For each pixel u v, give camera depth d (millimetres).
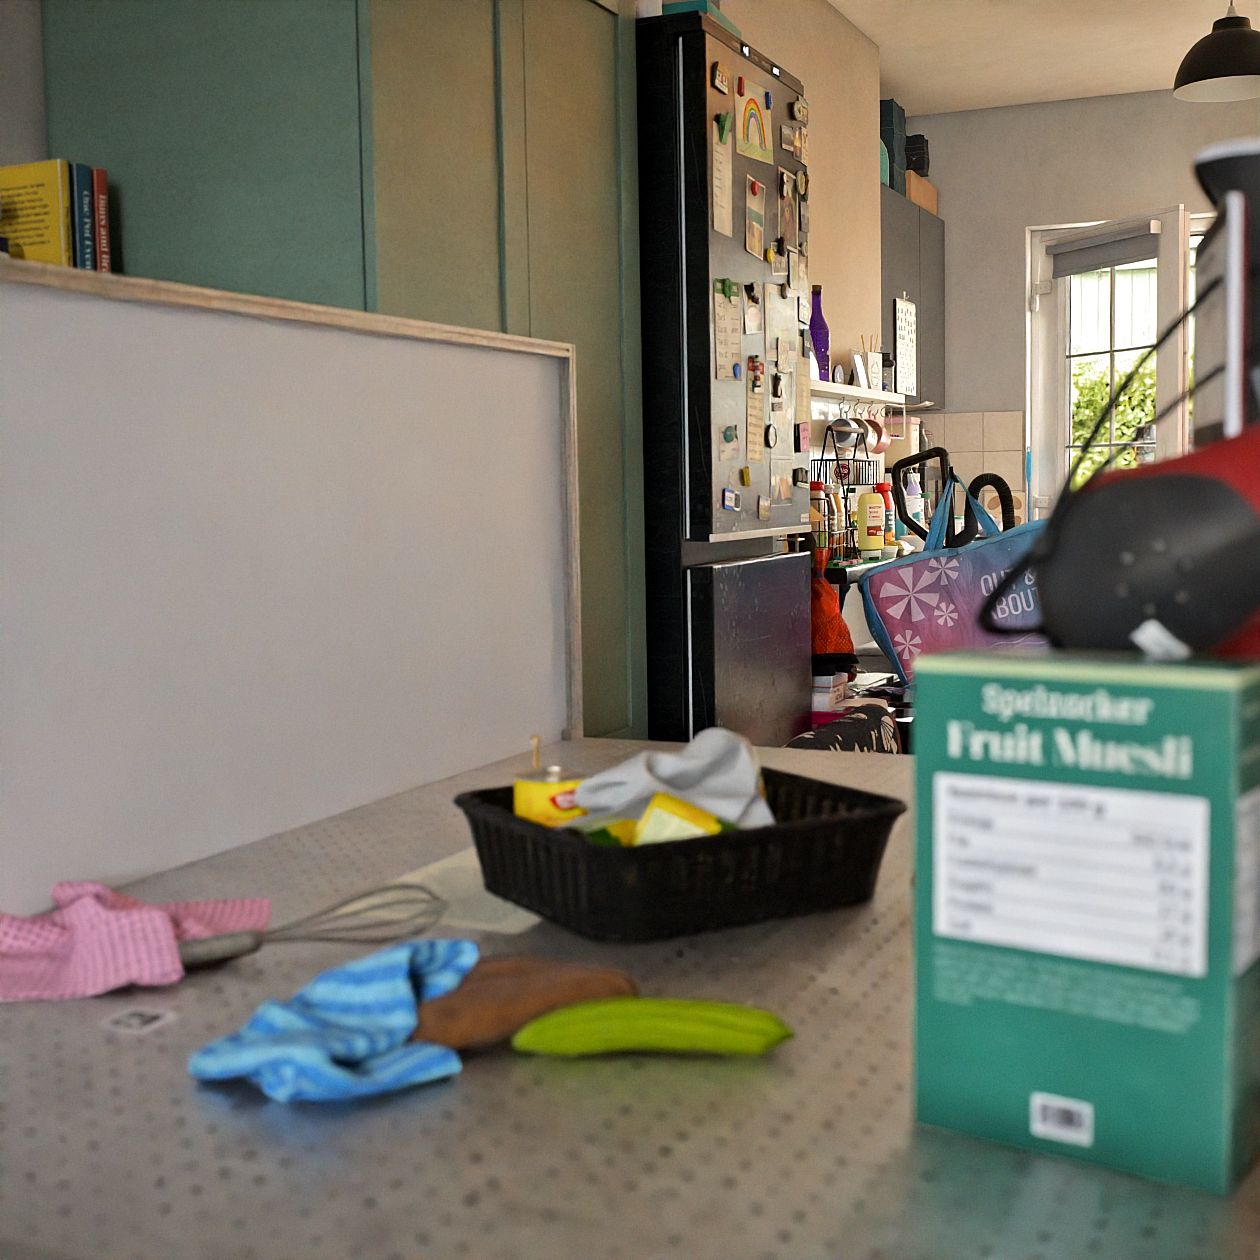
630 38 2936
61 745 1546
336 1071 1023
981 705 938
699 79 2967
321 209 2222
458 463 2209
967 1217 863
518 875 1512
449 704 2201
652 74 3004
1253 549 936
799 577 3514
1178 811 875
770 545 3529
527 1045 1120
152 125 2329
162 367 1665
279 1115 1022
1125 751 890
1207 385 1169
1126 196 6053
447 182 2375
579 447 2796
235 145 2272
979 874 948
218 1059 1066
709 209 2989
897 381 5684
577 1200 893
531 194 2599
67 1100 1052
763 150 3247
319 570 1922
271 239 2261
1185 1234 837
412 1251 836
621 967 1324
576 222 2767
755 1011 1111
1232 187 1112
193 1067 1080
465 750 2242
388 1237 852
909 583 3990
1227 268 1044
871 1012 1200
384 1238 851
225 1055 1065
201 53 2282
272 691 1844
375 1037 1076
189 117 2300
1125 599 963
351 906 1531
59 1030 1192
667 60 2989
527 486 2391
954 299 6354
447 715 2197
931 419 6426
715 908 1417
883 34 5174
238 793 1792
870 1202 883
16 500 1488
